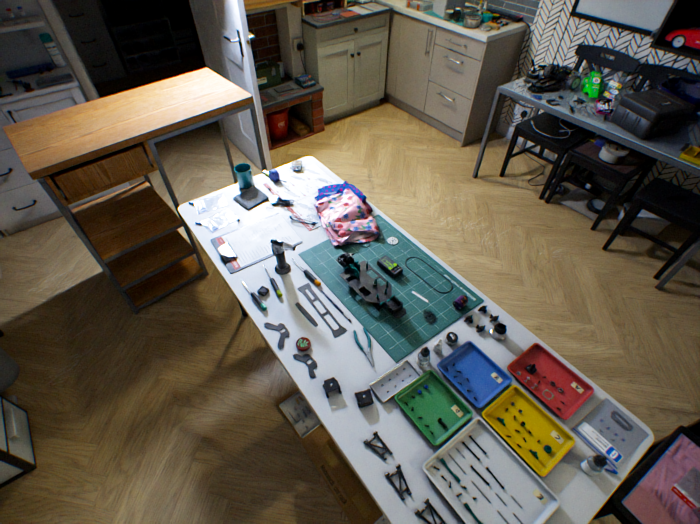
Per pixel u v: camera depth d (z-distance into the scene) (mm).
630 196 2830
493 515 927
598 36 2631
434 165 3257
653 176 2738
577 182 3028
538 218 2788
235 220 1670
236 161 3322
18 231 2730
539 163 3256
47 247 2624
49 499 1609
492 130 3585
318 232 1615
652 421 1806
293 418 1816
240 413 1846
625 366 1996
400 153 3387
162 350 2081
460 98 3218
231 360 2037
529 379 1157
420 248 1542
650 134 2078
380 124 3741
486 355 1202
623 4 2436
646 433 1056
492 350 1233
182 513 1571
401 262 1491
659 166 2681
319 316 1327
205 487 1634
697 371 1974
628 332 2134
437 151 3405
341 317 1323
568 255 2536
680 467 1262
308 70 3428
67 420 1830
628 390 1909
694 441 1317
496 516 925
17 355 2067
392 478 986
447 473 989
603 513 1261
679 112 2022
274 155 3381
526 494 956
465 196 2968
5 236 2702
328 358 1218
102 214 2117
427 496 958
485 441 1042
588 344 2085
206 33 2822
